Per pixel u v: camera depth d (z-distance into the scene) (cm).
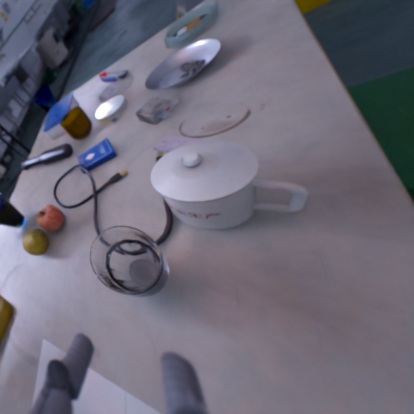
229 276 19.4
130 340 22.7
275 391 14.5
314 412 13.1
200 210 19.5
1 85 354.0
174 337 20.0
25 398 28.4
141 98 44.7
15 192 71.6
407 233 13.9
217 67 33.4
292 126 21.8
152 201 29.6
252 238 19.5
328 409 12.8
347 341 13.5
